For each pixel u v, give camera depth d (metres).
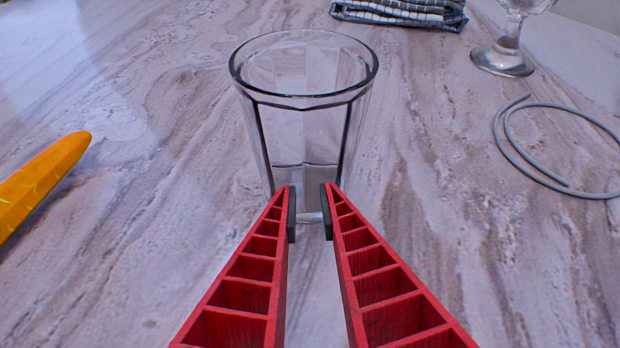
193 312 0.063
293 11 0.504
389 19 0.460
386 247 0.082
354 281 0.070
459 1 0.430
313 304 0.192
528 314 0.188
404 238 0.225
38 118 0.313
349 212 0.108
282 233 0.092
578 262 0.211
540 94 0.355
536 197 0.251
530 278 0.204
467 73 0.382
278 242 0.087
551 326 0.182
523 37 0.462
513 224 0.233
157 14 0.498
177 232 0.225
